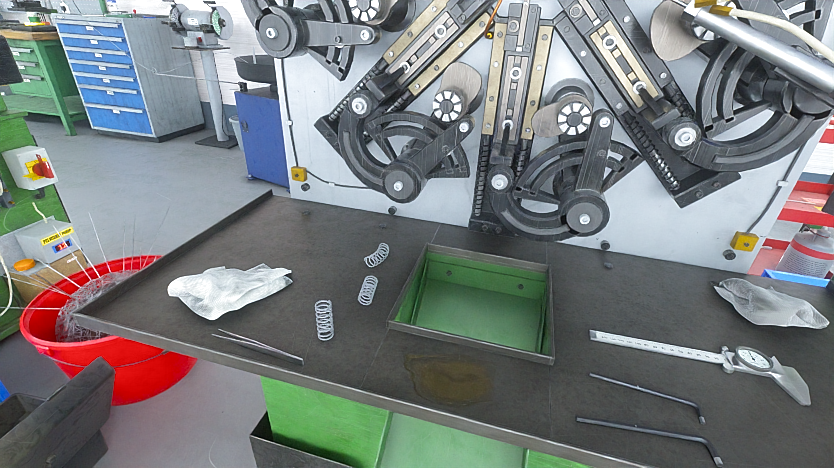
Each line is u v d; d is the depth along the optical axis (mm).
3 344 1455
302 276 594
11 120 1348
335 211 790
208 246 654
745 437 395
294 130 765
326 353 464
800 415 421
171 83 3574
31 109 3688
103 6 3693
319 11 609
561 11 556
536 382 442
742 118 476
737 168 481
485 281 771
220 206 2525
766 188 600
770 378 464
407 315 705
